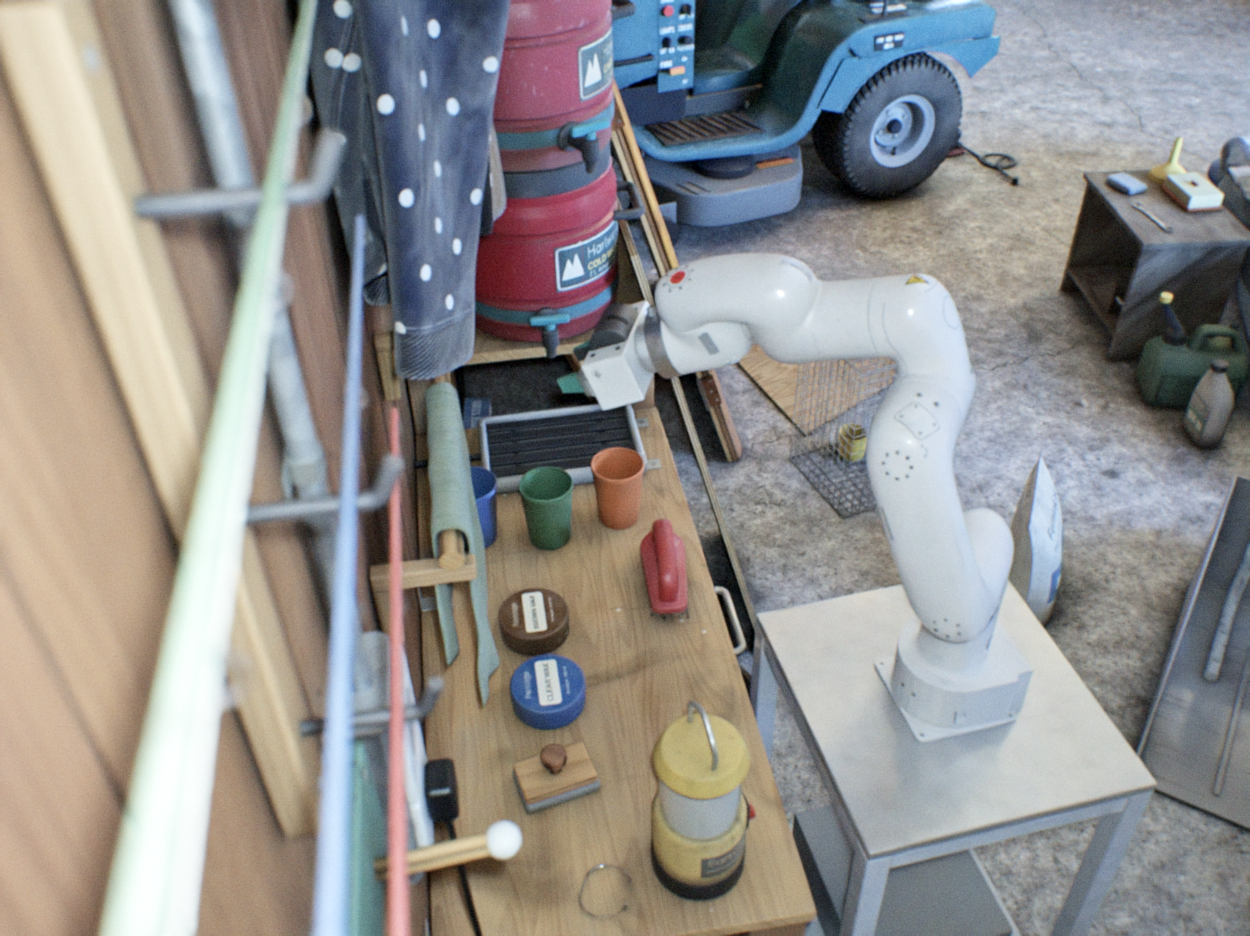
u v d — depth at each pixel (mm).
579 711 1379
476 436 1830
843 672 1413
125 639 359
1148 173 3252
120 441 376
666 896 1197
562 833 1259
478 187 1107
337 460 901
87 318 358
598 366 1210
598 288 1774
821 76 3621
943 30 3668
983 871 1753
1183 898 1927
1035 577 2309
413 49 985
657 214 2420
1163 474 2799
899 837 1231
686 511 1676
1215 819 2045
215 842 432
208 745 438
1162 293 2895
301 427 648
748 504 2746
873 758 1312
